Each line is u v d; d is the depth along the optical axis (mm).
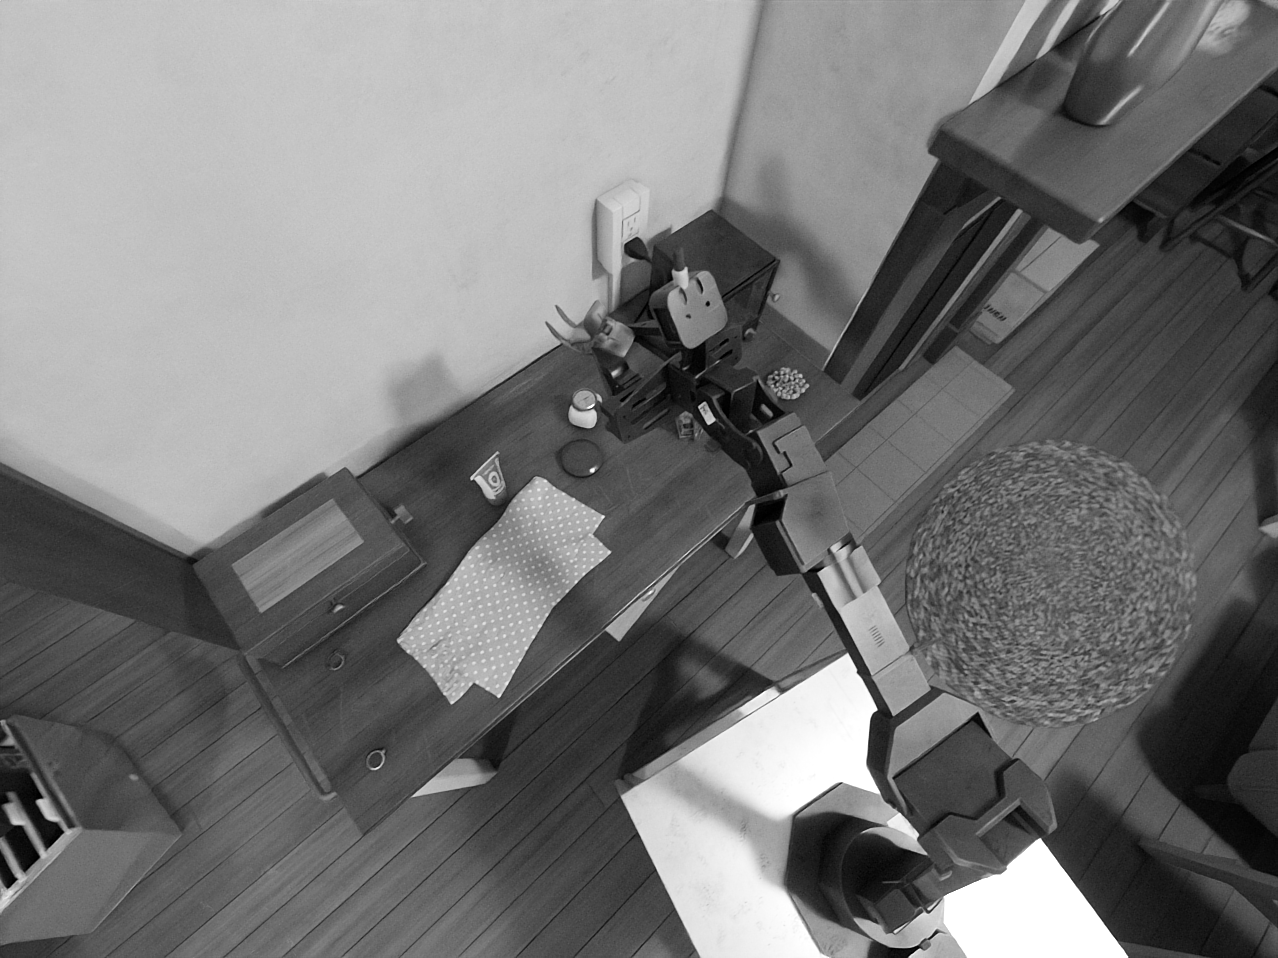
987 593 1604
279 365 669
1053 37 703
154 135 448
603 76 689
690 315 428
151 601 768
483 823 1346
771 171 936
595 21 632
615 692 1476
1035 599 1601
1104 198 603
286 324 638
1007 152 632
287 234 570
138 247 493
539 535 843
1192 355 1988
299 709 737
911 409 1863
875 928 674
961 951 689
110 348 534
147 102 432
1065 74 698
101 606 717
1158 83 599
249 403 678
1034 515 1712
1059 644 1549
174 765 1384
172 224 498
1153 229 2172
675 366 479
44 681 1459
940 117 700
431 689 751
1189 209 2305
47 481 582
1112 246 2208
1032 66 703
